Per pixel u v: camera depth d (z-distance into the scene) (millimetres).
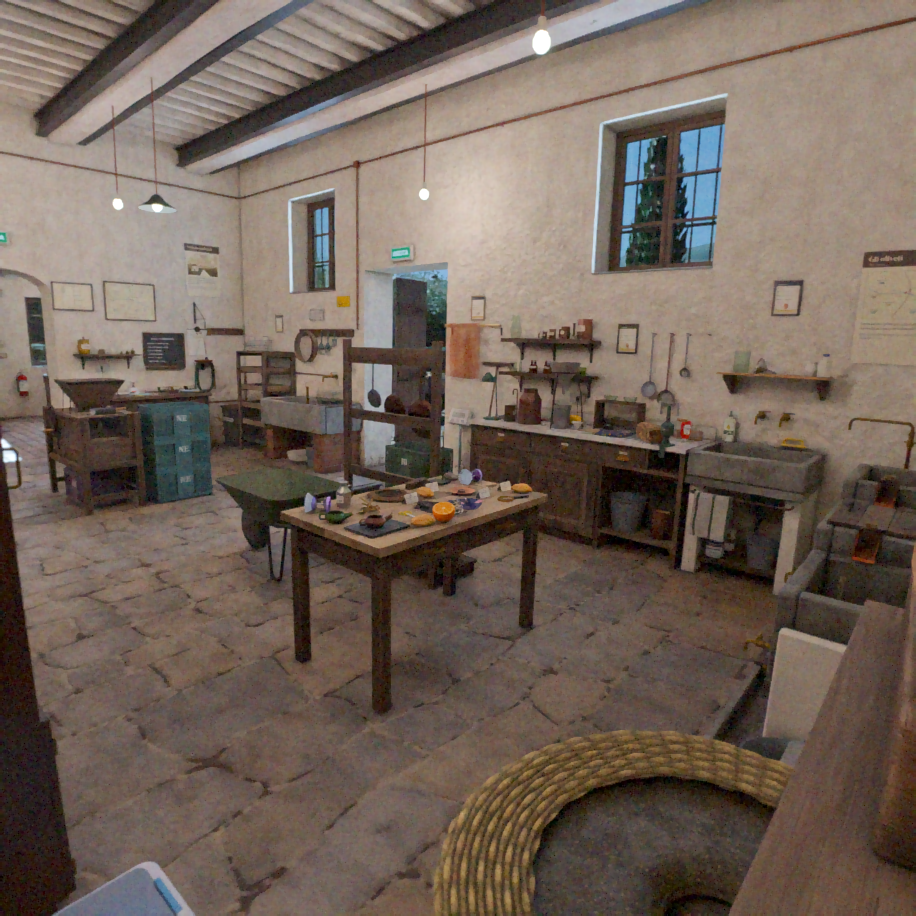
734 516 4391
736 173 4076
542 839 643
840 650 1829
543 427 4843
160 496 5468
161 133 7223
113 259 7266
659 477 4714
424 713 2481
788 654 1934
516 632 3208
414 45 4746
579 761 746
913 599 515
